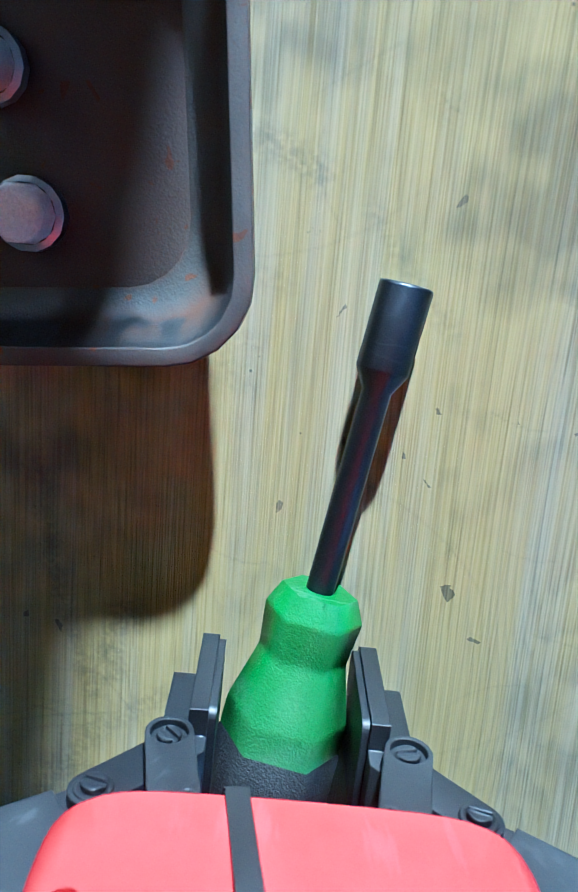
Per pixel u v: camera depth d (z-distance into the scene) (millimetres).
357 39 217
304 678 232
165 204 221
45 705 277
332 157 225
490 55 216
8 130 220
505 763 267
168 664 269
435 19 215
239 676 245
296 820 174
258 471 249
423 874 163
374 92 220
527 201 223
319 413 243
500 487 244
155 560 260
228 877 156
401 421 242
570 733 262
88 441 252
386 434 243
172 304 225
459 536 249
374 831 173
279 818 174
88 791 192
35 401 250
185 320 221
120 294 228
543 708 261
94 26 212
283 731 231
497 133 220
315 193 228
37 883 155
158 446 250
